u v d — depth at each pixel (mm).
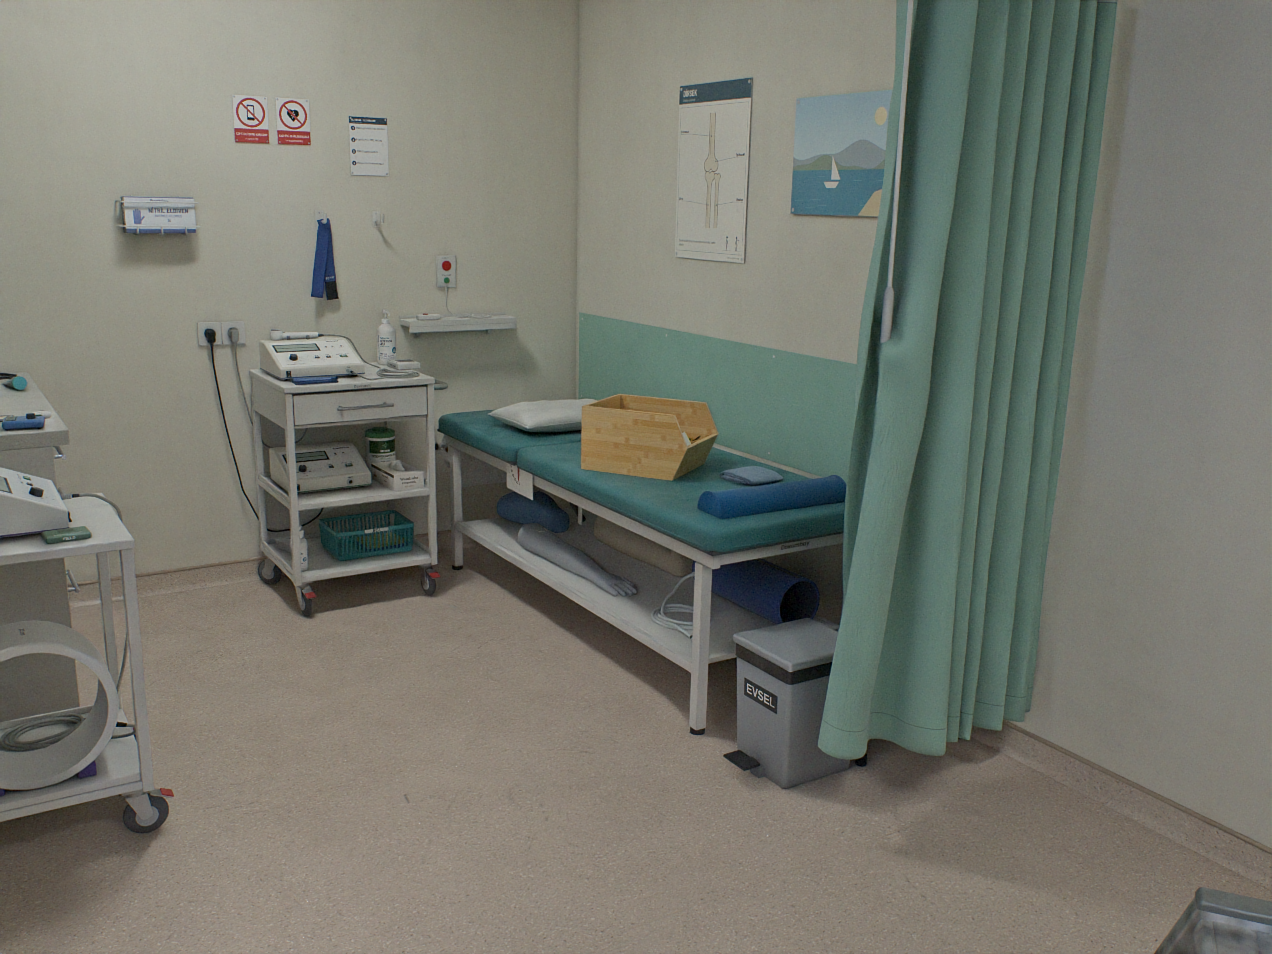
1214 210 2497
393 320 4508
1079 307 2812
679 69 4104
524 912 2402
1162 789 2765
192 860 2562
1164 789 2761
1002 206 2501
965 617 2736
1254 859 2583
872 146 3326
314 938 2303
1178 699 2702
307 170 4210
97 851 2589
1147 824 2796
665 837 2696
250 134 4076
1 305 3785
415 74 4344
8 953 2238
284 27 4062
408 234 4465
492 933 2331
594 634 3943
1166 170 2581
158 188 3959
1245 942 1133
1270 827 2545
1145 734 2788
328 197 4272
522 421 4113
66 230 3838
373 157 4325
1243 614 2543
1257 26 2376
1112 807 2873
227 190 4079
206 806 2788
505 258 4704
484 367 4760
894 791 2931
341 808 2792
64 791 2518
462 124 4484
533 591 4360
